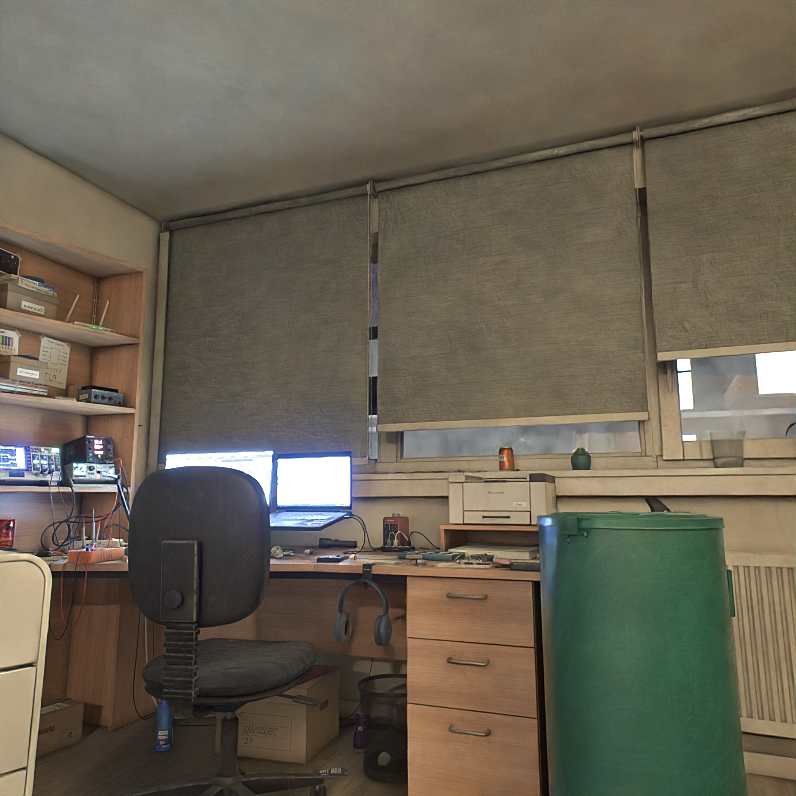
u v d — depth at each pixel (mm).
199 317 3420
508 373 2767
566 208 2786
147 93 2481
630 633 1440
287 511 2636
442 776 1898
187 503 1746
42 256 2874
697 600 1451
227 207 3432
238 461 2760
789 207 2471
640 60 2308
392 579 2119
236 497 1736
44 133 2754
